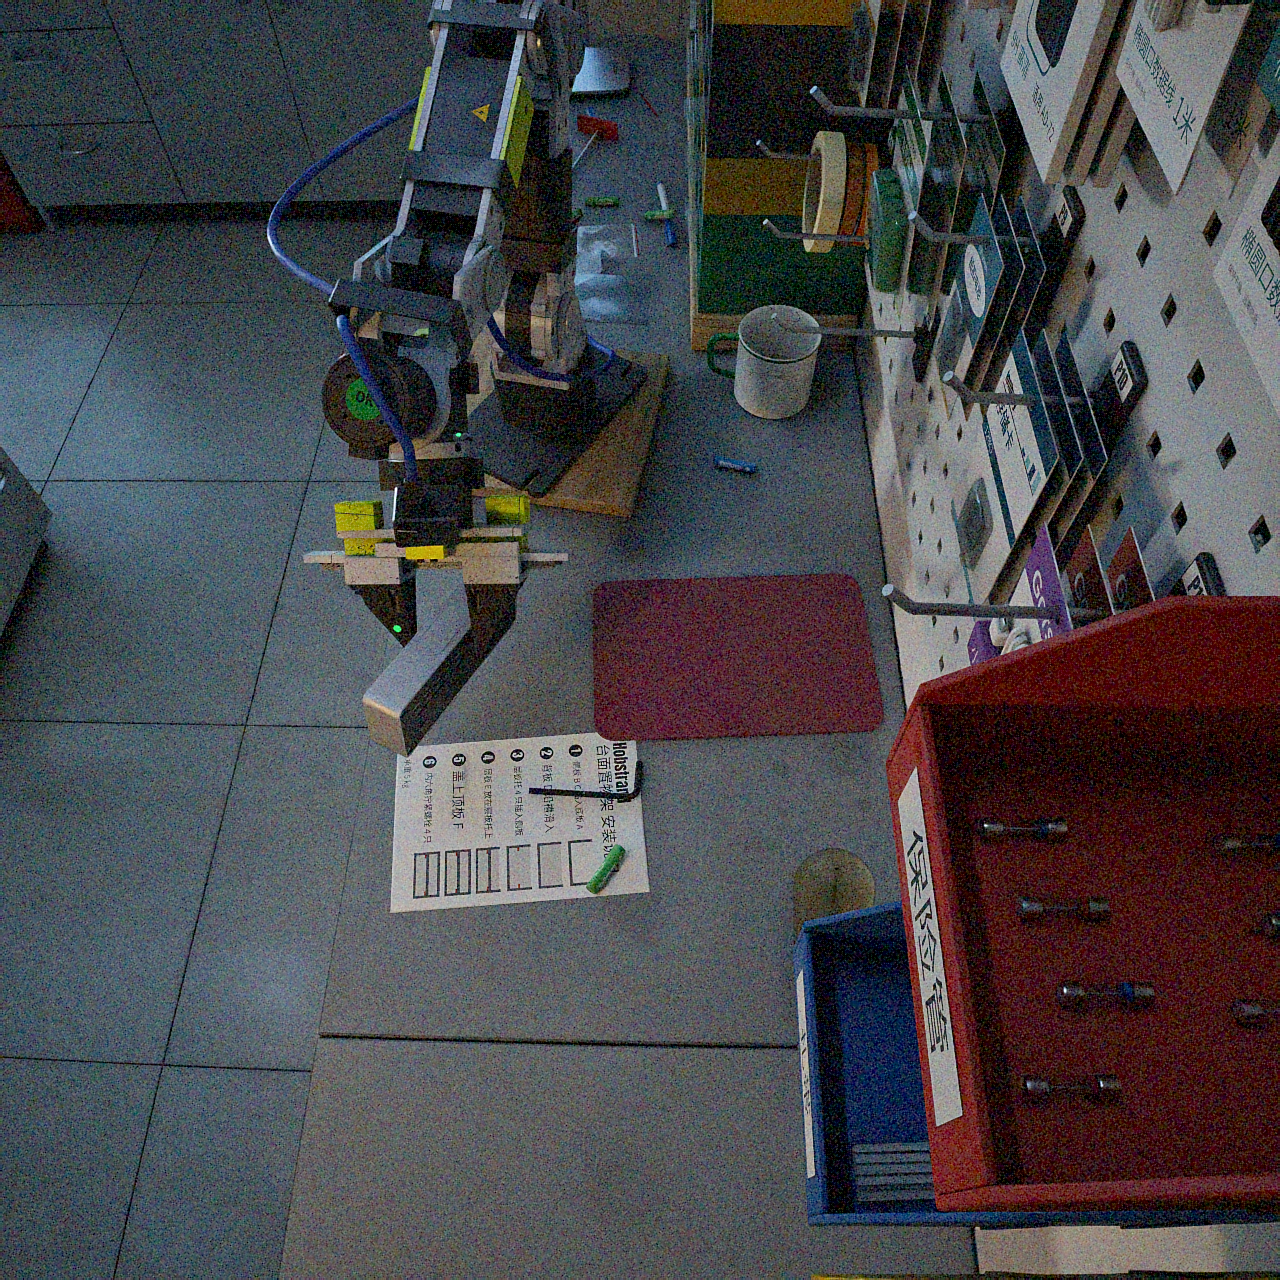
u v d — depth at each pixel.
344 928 0.780
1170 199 0.384
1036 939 0.218
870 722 0.869
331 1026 0.740
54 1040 1.533
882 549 0.987
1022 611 0.367
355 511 0.716
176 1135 1.461
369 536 0.724
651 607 0.936
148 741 1.815
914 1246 0.660
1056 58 0.393
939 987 0.192
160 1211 1.406
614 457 1.019
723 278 1.049
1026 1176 0.193
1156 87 0.312
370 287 0.640
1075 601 0.397
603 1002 0.749
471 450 1.012
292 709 1.849
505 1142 0.697
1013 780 0.239
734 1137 0.698
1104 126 0.388
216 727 1.830
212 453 2.197
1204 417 0.360
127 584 2.007
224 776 1.777
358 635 1.936
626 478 1.003
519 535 0.713
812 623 0.925
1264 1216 0.279
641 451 1.023
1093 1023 0.208
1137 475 0.412
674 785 0.844
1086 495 0.423
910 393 0.790
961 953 0.185
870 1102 0.364
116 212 2.641
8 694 1.871
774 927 0.778
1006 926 0.220
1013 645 0.403
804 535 0.986
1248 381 0.332
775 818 0.827
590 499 0.989
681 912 0.785
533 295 0.879
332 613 1.964
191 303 2.473
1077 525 0.472
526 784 0.845
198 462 2.183
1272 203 0.237
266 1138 1.459
